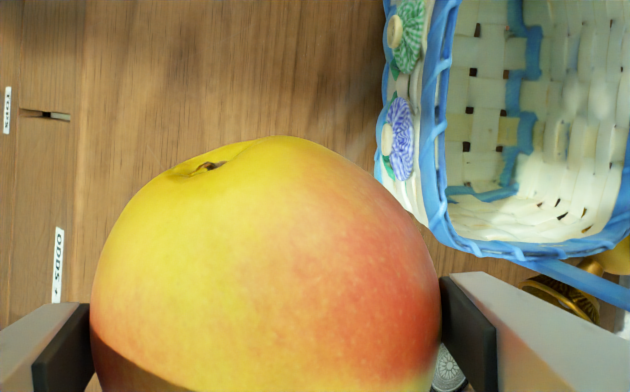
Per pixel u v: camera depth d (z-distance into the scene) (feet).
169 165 1.566
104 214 1.512
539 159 1.858
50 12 1.777
